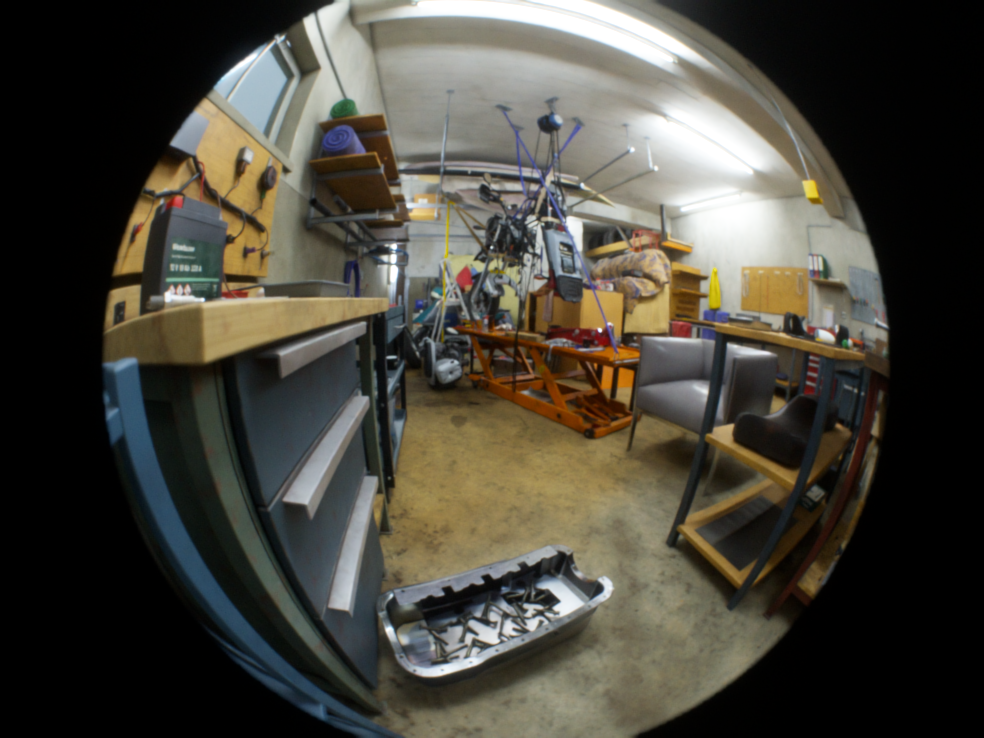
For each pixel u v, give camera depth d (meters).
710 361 1.785
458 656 0.537
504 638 0.601
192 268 0.281
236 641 0.079
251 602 0.246
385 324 1.121
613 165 3.607
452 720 0.339
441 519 1.235
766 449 0.658
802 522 0.701
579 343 2.760
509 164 3.988
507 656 0.527
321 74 0.811
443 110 2.490
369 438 1.021
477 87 2.080
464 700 0.420
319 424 0.444
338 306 0.456
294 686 0.098
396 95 2.096
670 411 1.559
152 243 0.183
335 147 1.023
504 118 2.682
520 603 0.722
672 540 0.979
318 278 1.508
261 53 0.297
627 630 0.635
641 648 0.548
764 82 0.639
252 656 0.084
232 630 0.079
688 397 1.484
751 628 0.417
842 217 1.438
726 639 0.438
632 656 0.526
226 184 0.498
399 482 1.495
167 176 0.218
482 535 1.147
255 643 0.096
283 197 0.940
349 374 0.644
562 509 1.326
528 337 2.670
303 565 0.292
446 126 2.333
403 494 1.394
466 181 3.646
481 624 0.653
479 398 2.971
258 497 0.240
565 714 0.354
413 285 6.627
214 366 0.199
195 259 0.284
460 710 0.381
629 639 0.597
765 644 0.270
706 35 0.534
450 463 1.736
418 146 3.329
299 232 1.173
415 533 1.126
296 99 0.801
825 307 2.272
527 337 2.681
